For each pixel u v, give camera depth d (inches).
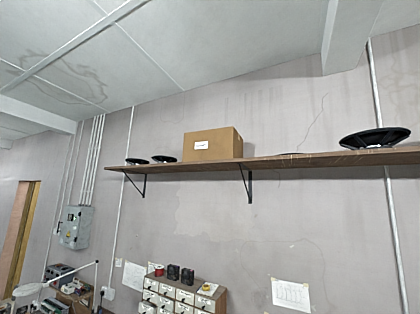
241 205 54.36
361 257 39.80
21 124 120.20
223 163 46.05
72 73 66.40
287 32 46.48
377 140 34.87
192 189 63.50
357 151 32.63
